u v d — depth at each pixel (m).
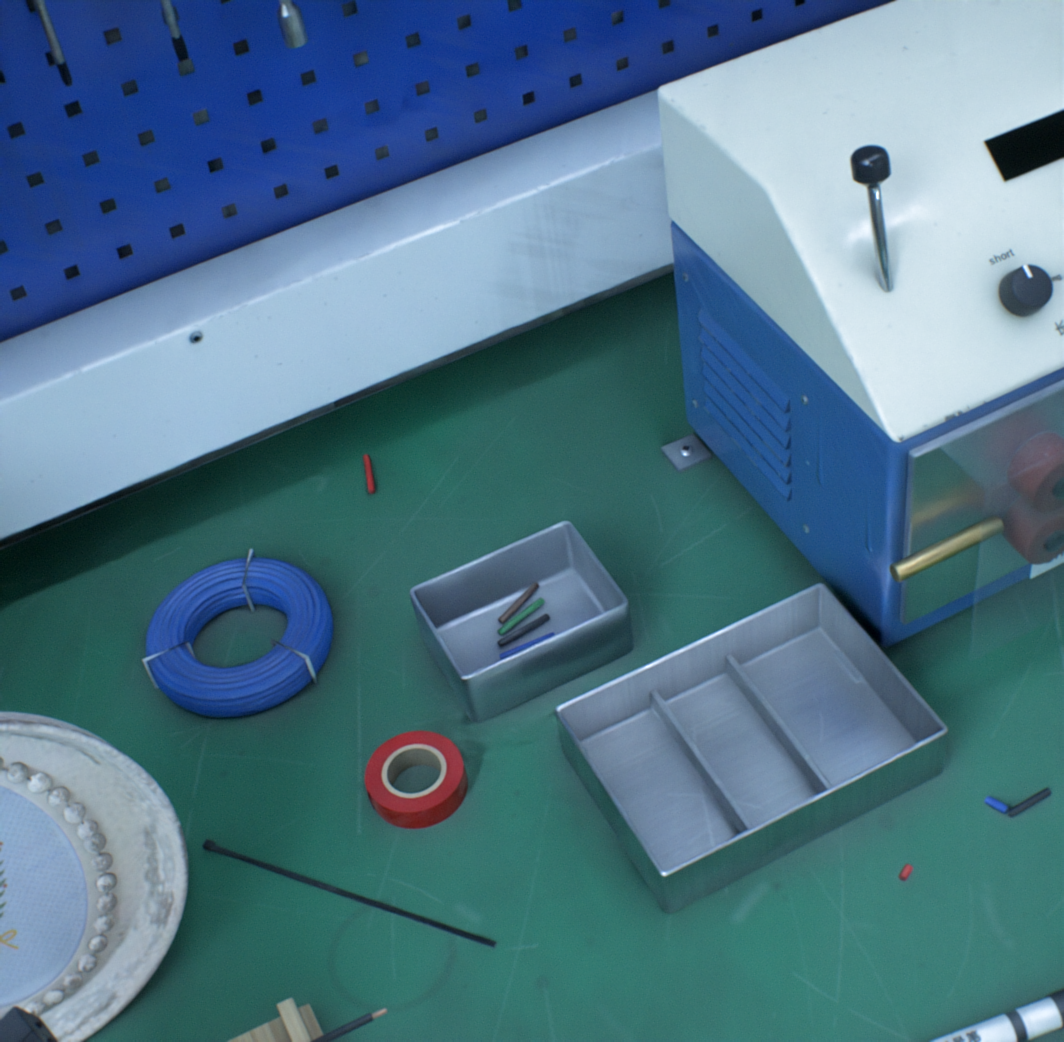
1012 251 0.957
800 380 1.006
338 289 1.118
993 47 1.012
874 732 1.027
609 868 0.989
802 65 1.023
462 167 1.169
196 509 1.252
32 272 1.086
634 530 1.178
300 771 1.069
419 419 1.289
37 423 1.078
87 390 1.079
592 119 1.190
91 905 0.934
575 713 1.031
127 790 0.917
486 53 1.134
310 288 1.107
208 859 1.030
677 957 0.941
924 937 0.928
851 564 1.048
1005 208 0.961
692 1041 0.904
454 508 1.217
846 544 1.043
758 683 1.066
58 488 1.118
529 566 1.135
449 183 1.157
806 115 0.984
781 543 1.151
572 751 1.019
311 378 1.156
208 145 1.085
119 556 1.228
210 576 1.160
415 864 1.009
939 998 0.901
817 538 1.083
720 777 1.020
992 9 1.044
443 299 1.163
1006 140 0.969
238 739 1.094
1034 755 1.002
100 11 0.994
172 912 0.947
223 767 1.079
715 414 1.156
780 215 0.939
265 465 1.276
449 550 1.188
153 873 0.947
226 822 1.048
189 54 1.038
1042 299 0.935
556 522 1.194
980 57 1.006
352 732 1.086
